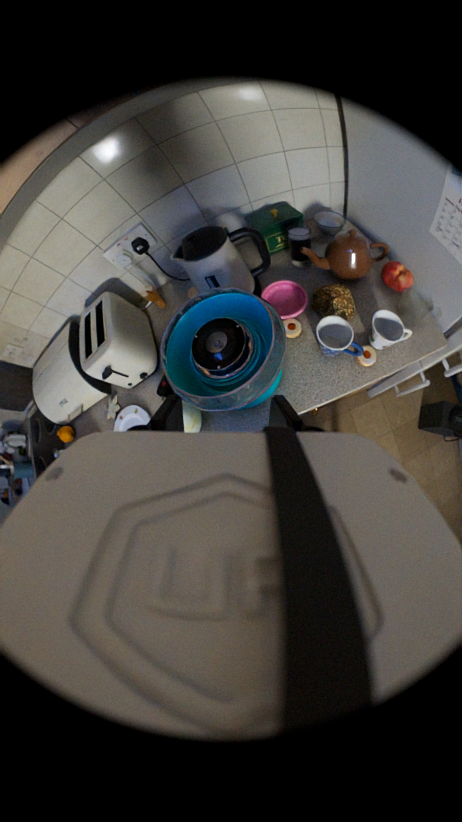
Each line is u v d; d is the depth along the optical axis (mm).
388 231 324
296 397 462
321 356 451
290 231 390
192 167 265
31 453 940
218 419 521
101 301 482
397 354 383
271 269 516
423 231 207
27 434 988
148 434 54
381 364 397
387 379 807
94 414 694
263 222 414
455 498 793
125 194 283
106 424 662
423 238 223
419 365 519
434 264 244
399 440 1054
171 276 584
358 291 426
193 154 226
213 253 337
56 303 497
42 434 887
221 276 397
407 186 138
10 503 1228
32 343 580
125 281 570
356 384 417
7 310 378
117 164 188
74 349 545
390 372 388
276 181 340
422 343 356
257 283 505
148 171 241
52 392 600
